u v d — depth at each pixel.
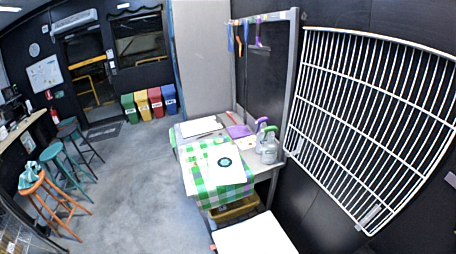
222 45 1.180
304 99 0.609
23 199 1.131
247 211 1.215
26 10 1.053
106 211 1.344
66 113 2.470
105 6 1.944
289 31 0.615
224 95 1.403
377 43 0.306
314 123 0.631
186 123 1.300
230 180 0.791
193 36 1.068
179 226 1.301
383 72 0.308
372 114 0.381
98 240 1.048
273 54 0.770
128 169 1.917
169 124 2.907
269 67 0.836
